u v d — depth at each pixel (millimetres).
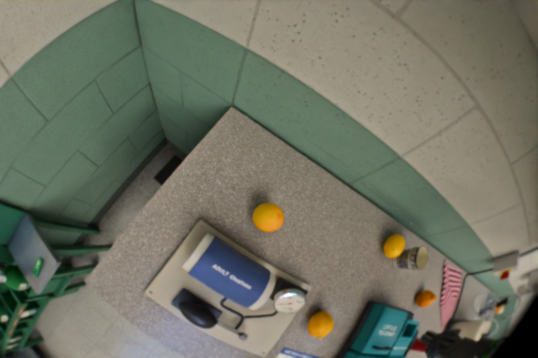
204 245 313
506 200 184
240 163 512
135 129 974
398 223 503
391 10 217
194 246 379
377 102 336
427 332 165
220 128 551
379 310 306
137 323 261
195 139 1024
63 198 649
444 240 429
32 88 347
